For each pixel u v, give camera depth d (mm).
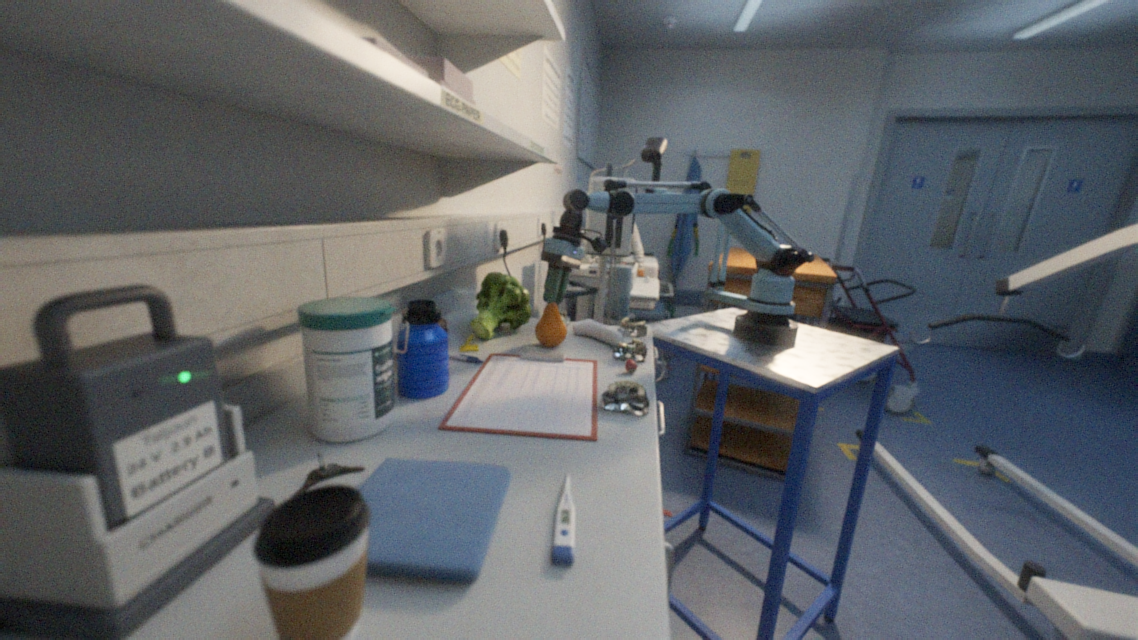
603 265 1465
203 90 478
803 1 3046
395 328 949
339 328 533
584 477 530
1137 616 1273
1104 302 4182
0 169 383
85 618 323
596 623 351
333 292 681
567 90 2622
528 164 1082
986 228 4241
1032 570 1380
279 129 635
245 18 255
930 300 4455
